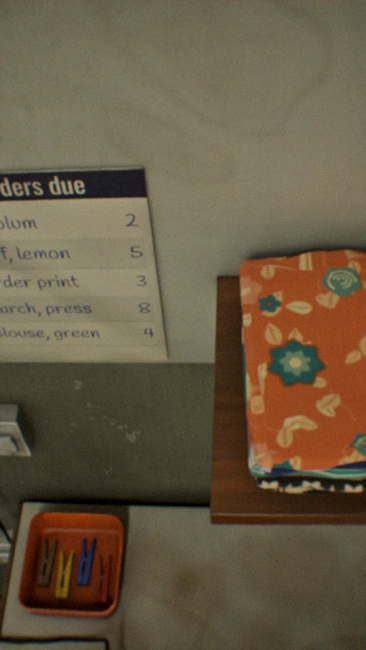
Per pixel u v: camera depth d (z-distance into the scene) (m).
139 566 1.098
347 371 0.617
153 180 0.681
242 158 0.656
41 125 0.640
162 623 1.042
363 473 0.586
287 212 0.701
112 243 0.740
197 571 1.087
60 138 0.650
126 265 0.763
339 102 0.604
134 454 1.066
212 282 0.782
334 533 1.107
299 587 1.059
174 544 1.116
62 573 1.083
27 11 0.556
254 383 0.615
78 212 0.711
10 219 0.722
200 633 1.029
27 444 1.014
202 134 0.639
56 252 0.754
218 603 1.054
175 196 0.695
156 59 0.585
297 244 0.732
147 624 1.042
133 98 0.614
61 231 0.731
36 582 1.089
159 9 0.551
